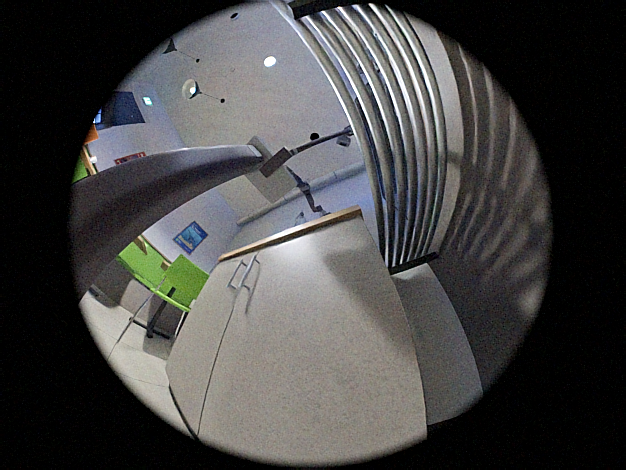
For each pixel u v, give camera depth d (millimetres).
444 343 178
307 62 820
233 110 1344
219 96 1093
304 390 92
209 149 163
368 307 173
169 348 342
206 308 359
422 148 170
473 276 167
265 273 382
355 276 235
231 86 1006
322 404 67
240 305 307
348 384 85
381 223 314
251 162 299
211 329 258
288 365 136
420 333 266
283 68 892
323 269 291
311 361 134
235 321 261
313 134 1691
